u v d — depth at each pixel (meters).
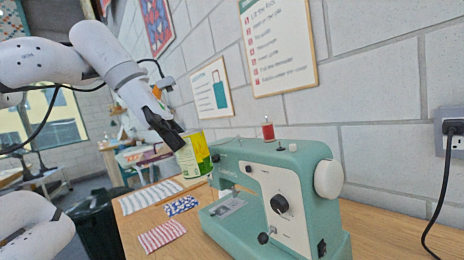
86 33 0.360
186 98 1.471
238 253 0.446
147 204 0.903
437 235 0.438
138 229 0.708
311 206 0.309
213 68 1.070
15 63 0.311
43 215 0.519
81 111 4.816
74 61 0.363
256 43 0.783
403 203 0.528
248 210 0.549
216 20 0.959
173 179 1.191
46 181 4.437
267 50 0.749
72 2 4.704
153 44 1.706
